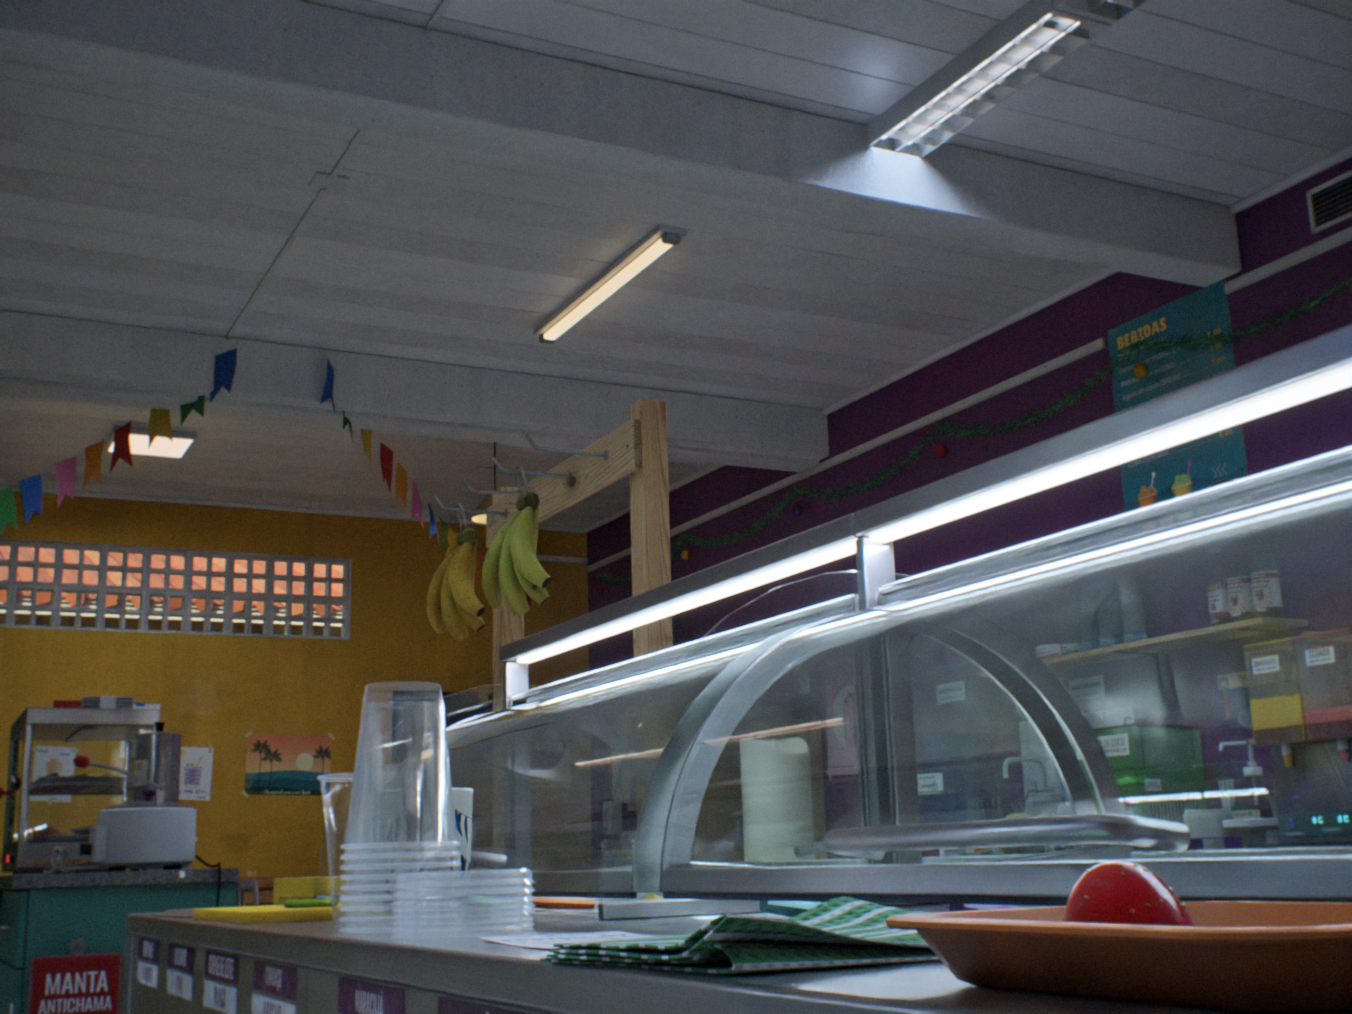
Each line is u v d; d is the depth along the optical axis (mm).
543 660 10075
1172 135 4902
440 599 2532
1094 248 5163
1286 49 4391
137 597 11132
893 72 4452
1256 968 343
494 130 4202
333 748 9333
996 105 4517
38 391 6260
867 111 4683
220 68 3843
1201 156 5059
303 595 9478
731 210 5366
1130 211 5215
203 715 9029
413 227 5426
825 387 7433
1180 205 5334
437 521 9918
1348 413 4966
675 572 9183
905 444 7163
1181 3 4134
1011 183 4991
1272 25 4260
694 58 4341
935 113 4612
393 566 9747
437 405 6832
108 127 4638
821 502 7780
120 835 3412
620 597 9854
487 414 6933
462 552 2475
